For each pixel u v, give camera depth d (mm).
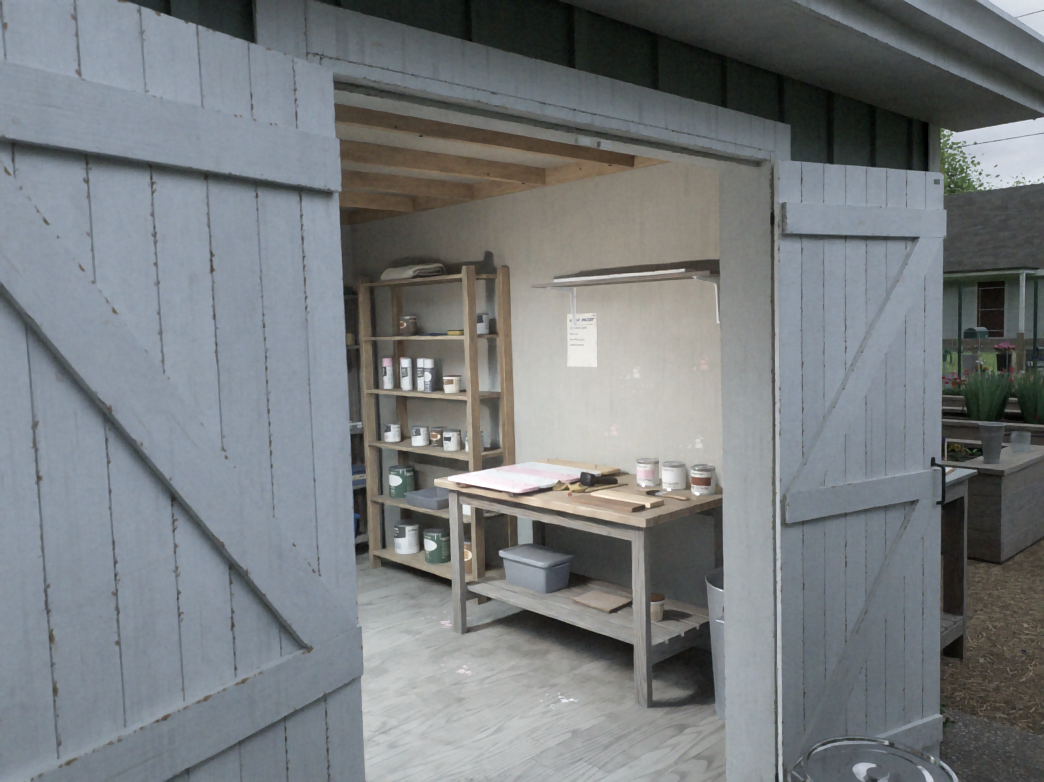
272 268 1331
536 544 4485
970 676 3668
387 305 5776
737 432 2579
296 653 1370
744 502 2580
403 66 1567
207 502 1213
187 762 1192
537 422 4777
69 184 1056
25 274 994
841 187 2529
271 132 1301
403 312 5646
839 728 2652
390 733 3311
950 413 8494
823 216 2475
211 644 1245
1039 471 5687
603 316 4357
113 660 1115
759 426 2522
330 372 1442
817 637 2585
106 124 1076
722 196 2556
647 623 3437
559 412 4643
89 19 1075
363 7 1540
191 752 1197
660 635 3592
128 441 1126
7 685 1003
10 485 1002
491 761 3076
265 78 1314
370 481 5518
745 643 2615
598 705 3495
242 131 1255
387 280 5229
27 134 994
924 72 2504
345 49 1484
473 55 1679
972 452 6119
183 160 1171
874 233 2578
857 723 2689
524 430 4861
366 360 5464
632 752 3109
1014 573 5064
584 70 1913
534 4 1826
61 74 1027
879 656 2721
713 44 2181
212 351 1239
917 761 2308
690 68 2209
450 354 5310
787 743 2549
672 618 3805
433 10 1646
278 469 1348
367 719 3435
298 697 1366
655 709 3444
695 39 2137
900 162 3080
